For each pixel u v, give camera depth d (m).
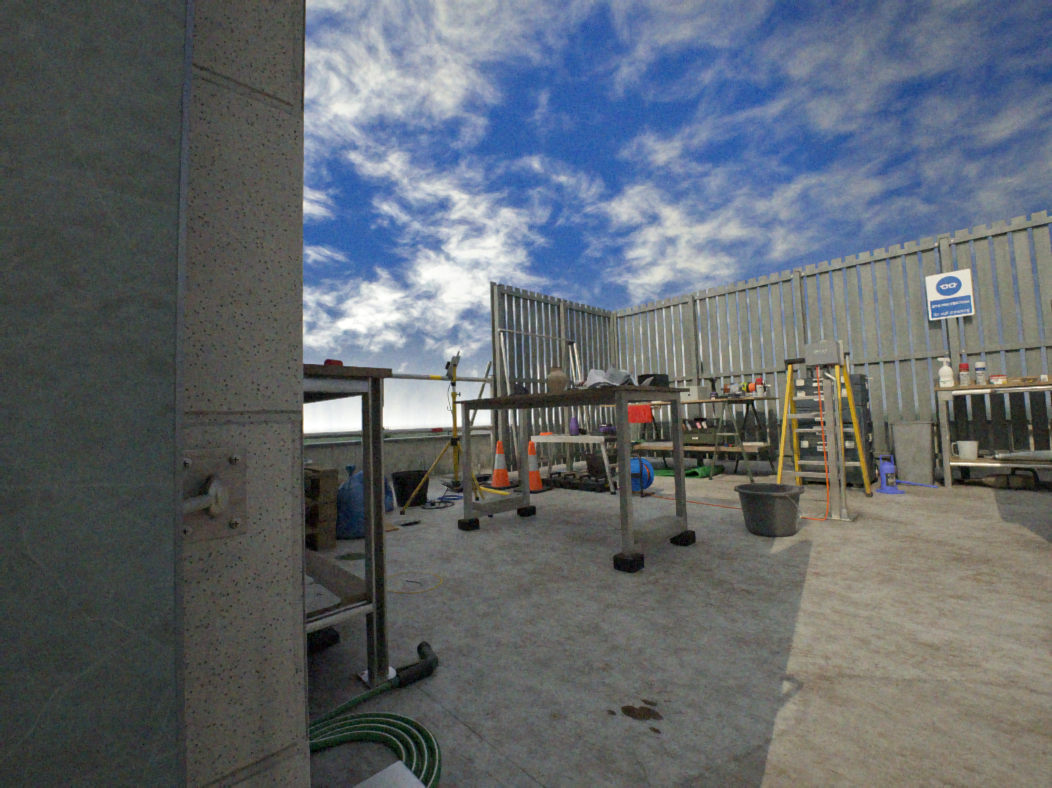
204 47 0.284
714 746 0.874
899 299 4.142
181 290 0.139
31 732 0.099
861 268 4.359
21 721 0.099
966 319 3.805
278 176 0.312
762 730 0.912
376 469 1.224
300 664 0.300
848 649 1.205
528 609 1.560
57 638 0.103
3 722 0.097
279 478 0.300
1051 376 3.336
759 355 5.038
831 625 1.346
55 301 0.107
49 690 0.102
